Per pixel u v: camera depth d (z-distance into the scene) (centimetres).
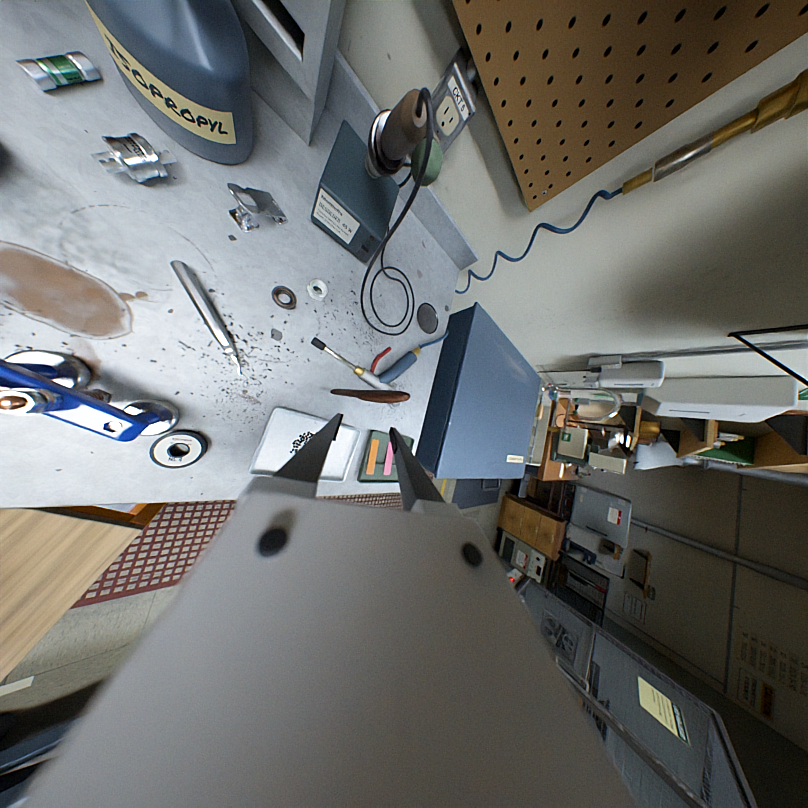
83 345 18.2
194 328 22.8
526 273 53.7
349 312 34.9
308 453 8.8
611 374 83.4
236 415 26.0
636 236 38.5
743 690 163.3
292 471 7.5
